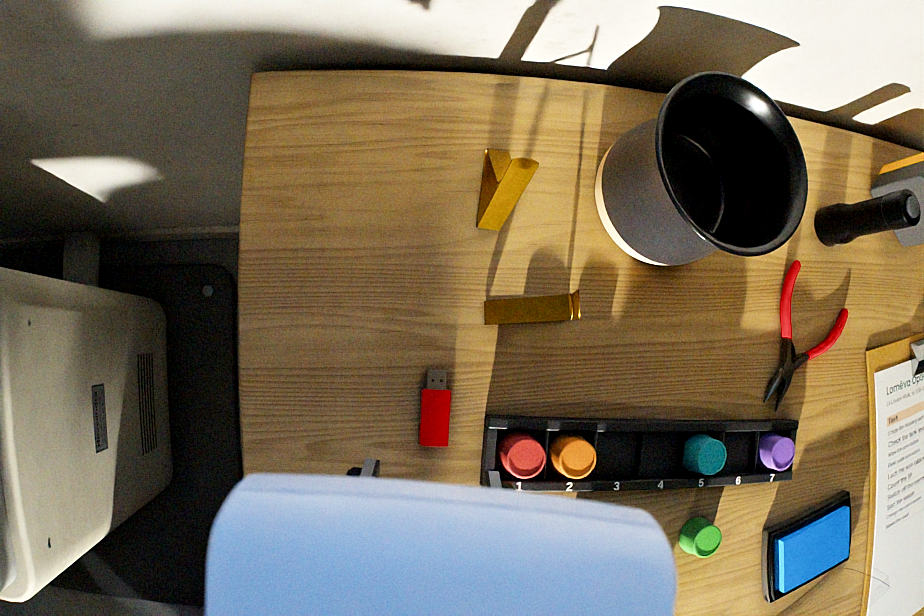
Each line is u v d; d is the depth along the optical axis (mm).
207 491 1028
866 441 454
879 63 347
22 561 454
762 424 416
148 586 995
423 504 77
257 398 374
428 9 339
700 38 362
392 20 352
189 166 640
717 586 423
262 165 379
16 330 486
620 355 414
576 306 326
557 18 350
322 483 81
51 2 258
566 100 416
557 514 79
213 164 642
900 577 458
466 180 401
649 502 415
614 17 344
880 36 307
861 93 409
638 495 413
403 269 392
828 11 294
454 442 393
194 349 1036
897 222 358
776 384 427
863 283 458
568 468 378
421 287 394
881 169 463
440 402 384
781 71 396
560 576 71
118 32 315
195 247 1069
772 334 437
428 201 397
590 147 417
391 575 70
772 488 434
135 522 999
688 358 423
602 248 415
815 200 451
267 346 376
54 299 580
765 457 412
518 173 327
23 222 826
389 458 386
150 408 913
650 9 330
